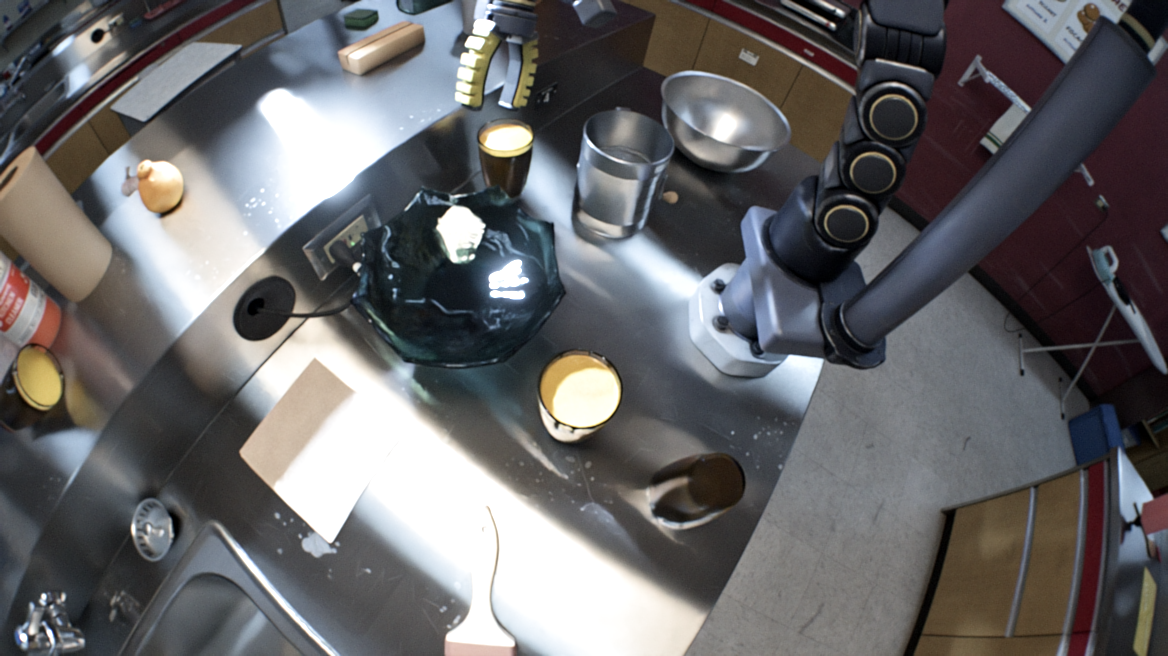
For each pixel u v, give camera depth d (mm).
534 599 399
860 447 1540
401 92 550
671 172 758
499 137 576
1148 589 399
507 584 403
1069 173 160
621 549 440
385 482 433
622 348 565
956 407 1721
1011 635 699
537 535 435
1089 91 118
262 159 452
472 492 446
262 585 336
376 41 569
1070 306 1816
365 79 562
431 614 371
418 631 358
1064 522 756
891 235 2271
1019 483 1549
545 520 445
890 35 222
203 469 381
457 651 344
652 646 388
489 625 364
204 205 402
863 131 291
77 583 207
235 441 411
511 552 421
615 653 379
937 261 272
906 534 1368
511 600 395
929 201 2200
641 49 895
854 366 381
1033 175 178
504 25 322
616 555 436
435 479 446
